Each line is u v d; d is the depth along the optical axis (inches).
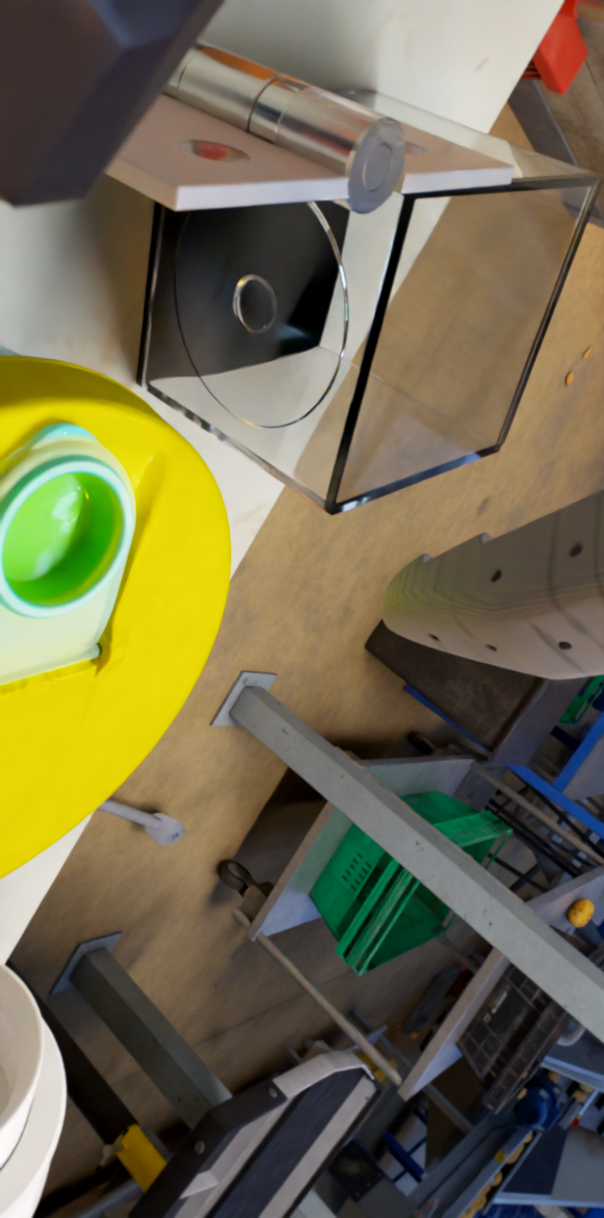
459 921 218.01
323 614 92.26
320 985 162.22
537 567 3.98
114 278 9.89
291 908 103.87
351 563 90.78
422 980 222.77
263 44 9.72
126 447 6.28
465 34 11.75
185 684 8.14
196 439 12.09
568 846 223.85
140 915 98.64
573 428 111.91
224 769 94.75
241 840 106.99
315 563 85.87
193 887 104.39
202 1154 48.33
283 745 85.18
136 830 88.54
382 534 92.14
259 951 131.00
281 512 77.49
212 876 106.49
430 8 11.11
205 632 7.93
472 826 109.13
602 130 66.12
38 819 7.53
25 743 6.76
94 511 6.38
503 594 4.05
